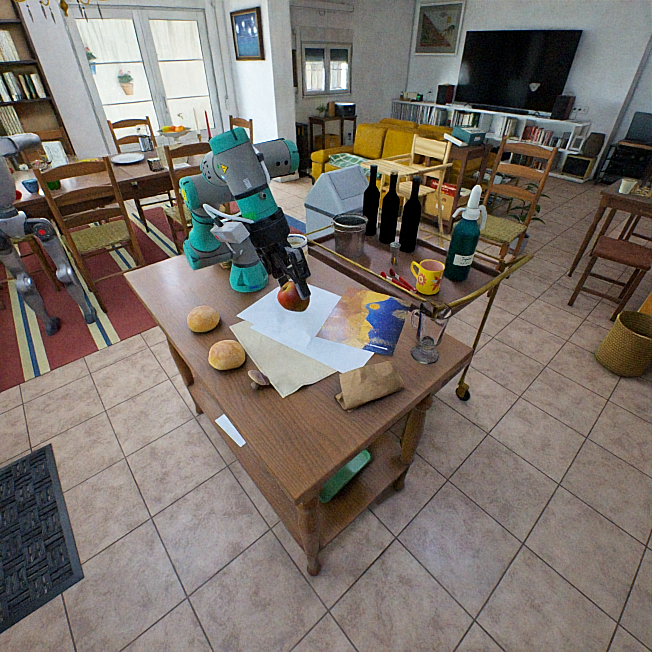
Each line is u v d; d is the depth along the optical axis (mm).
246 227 570
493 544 1231
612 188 2389
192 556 1199
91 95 3666
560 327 2233
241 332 949
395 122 4327
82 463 1472
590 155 4689
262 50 3843
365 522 1297
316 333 944
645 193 2319
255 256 1072
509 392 1801
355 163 3895
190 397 1771
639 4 3867
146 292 1109
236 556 1202
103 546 1216
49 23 3157
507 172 2391
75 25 3297
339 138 5805
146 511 1319
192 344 911
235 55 4210
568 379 1871
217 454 1519
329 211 2127
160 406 1723
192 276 1188
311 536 892
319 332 947
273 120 4273
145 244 3185
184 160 2614
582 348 2071
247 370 837
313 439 688
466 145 3002
